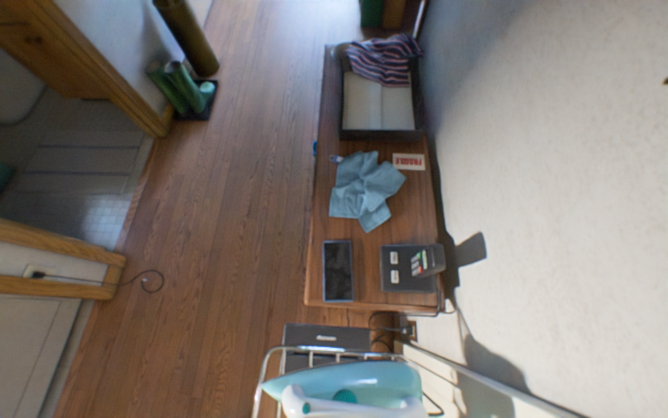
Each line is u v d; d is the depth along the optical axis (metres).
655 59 0.234
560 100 0.337
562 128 0.333
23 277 1.020
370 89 0.870
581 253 0.301
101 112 1.943
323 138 0.819
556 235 0.337
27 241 1.024
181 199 1.625
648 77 0.239
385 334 1.277
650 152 0.236
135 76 1.538
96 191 1.671
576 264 0.307
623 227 0.257
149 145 1.800
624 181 0.257
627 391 0.249
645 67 0.242
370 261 0.666
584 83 0.304
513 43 0.437
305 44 2.098
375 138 0.787
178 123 1.860
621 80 0.263
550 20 0.358
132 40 1.510
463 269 0.593
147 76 1.631
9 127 1.938
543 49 0.369
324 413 0.362
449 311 0.662
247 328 1.322
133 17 1.512
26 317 1.157
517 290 0.409
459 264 0.614
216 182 1.658
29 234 1.030
